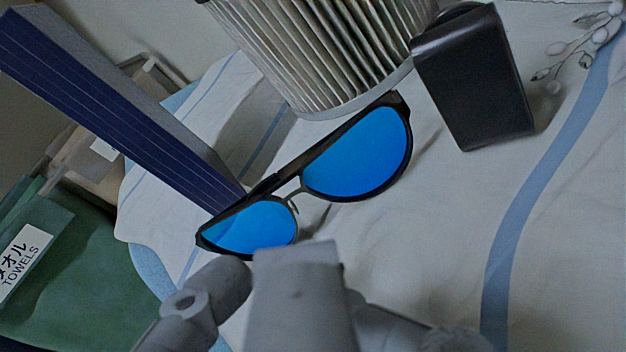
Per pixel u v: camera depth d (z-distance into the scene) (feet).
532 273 0.449
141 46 3.298
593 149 0.488
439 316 0.488
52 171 3.995
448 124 0.550
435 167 0.634
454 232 0.544
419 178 0.642
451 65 0.471
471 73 0.474
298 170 0.587
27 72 0.635
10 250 2.646
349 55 0.792
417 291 0.527
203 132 1.419
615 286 0.393
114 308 3.241
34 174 3.825
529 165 0.532
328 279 0.211
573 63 0.584
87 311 3.102
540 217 0.481
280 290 0.203
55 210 2.794
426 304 0.508
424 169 0.647
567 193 0.477
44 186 2.752
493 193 0.541
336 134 0.576
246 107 1.299
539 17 0.685
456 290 0.494
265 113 1.175
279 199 0.633
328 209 0.739
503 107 0.507
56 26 0.789
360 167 0.628
